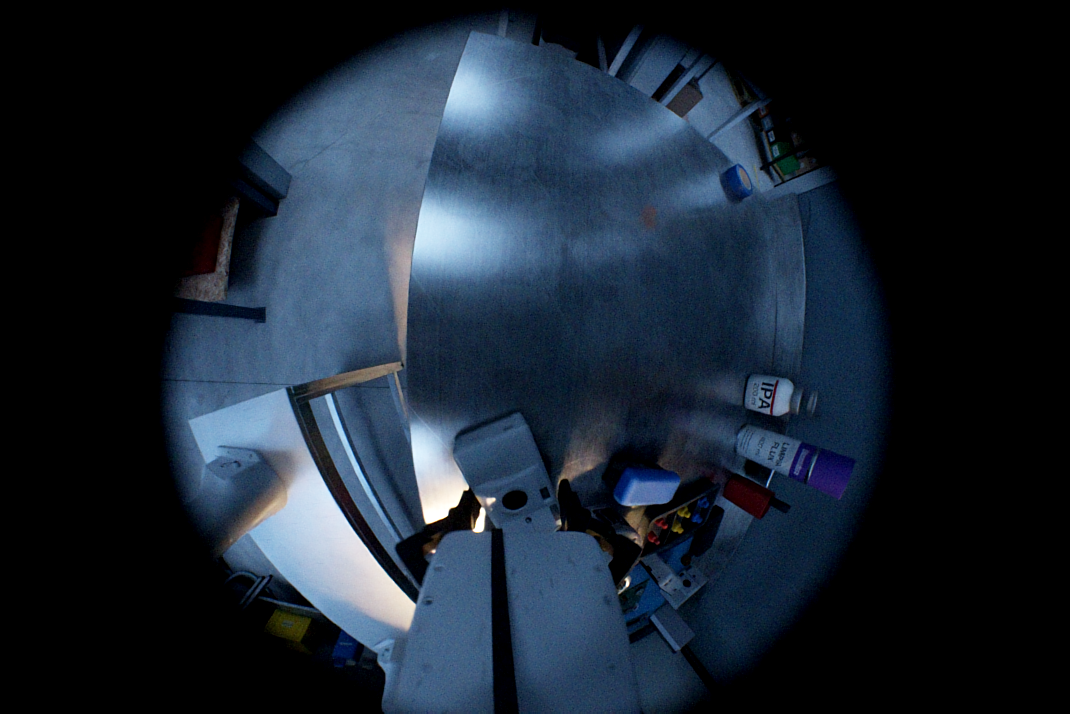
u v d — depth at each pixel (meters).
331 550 0.320
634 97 0.147
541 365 0.177
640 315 0.194
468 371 0.163
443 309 0.151
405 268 0.849
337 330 0.807
